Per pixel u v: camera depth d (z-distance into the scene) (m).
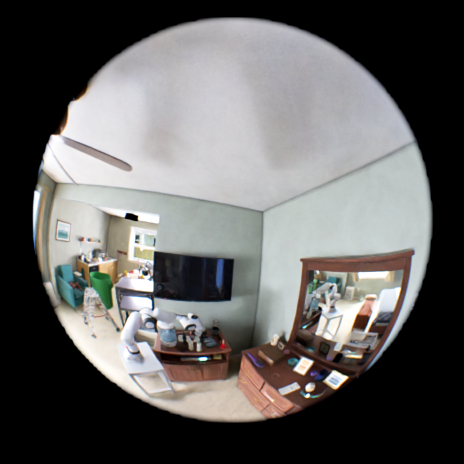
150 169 0.837
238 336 1.280
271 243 1.501
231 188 1.166
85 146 0.136
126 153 0.590
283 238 1.310
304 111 0.335
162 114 0.382
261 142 0.583
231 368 0.891
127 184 1.054
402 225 0.193
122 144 0.495
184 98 0.323
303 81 0.195
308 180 0.864
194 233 1.385
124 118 0.317
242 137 0.563
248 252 1.587
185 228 1.357
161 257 1.106
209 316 1.231
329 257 0.744
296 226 1.153
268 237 1.581
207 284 1.224
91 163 0.531
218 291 1.249
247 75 0.229
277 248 1.377
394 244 0.245
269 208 1.635
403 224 0.185
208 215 1.486
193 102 0.351
